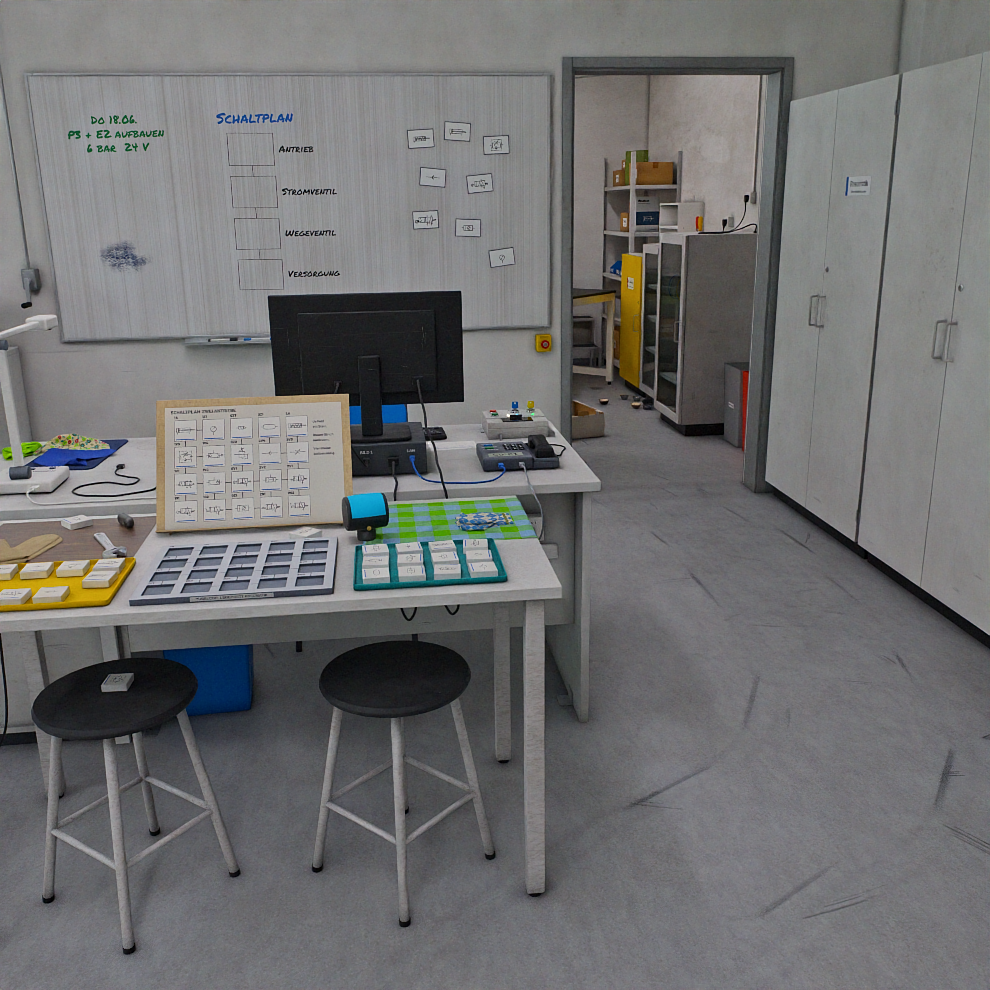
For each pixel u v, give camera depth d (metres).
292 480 2.331
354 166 4.464
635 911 2.132
